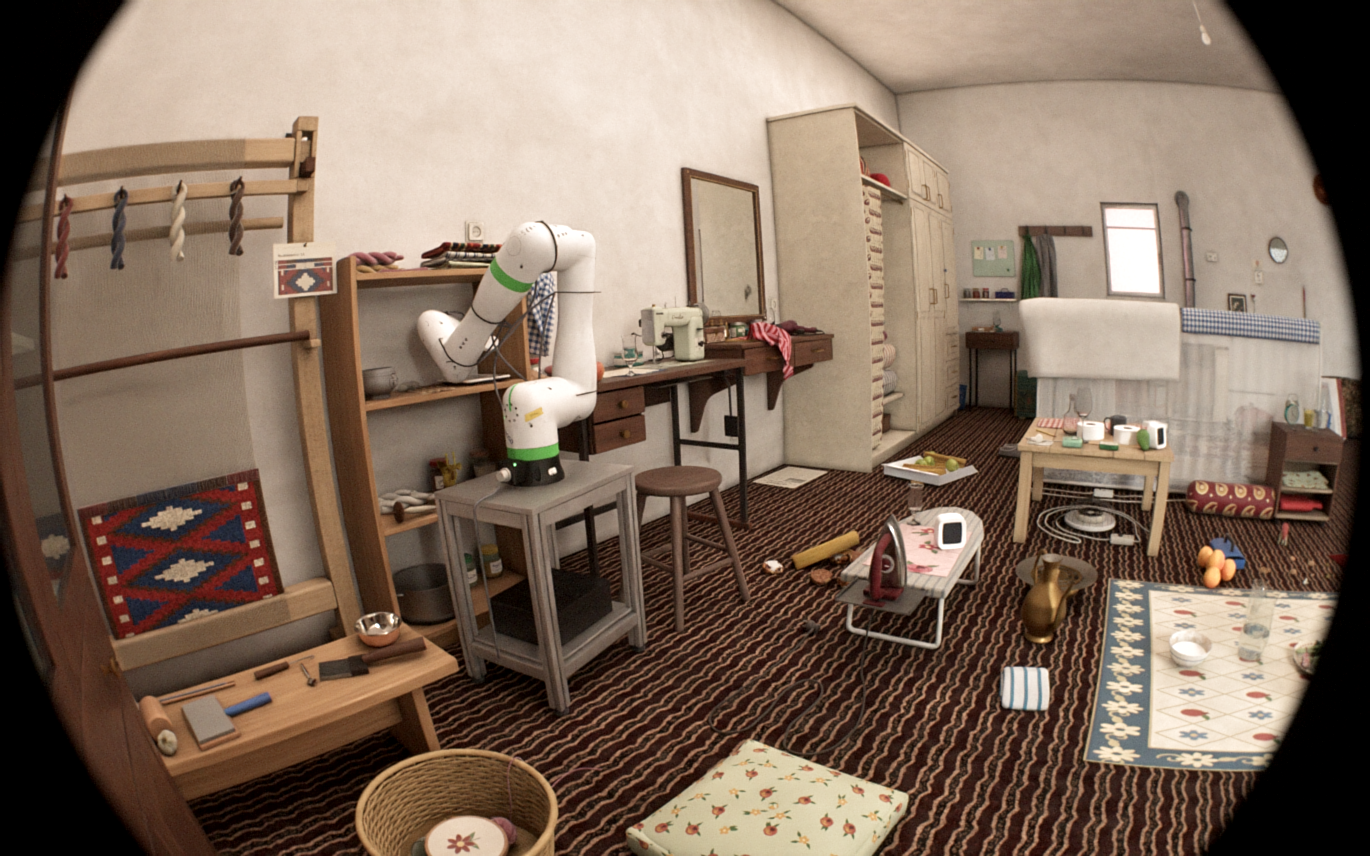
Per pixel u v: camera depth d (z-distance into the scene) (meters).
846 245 3.505
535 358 2.327
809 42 4.144
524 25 2.197
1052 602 1.506
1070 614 1.665
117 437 1.192
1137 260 4.461
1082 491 2.850
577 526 2.657
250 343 1.356
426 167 1.966
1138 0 2.567
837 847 0.855
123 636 1.052
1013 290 5.315
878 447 3.886
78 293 1.047
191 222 1.328
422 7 1.818
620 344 2.799
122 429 1.206
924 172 4.353
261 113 1.442
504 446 2.167
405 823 0.944
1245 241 3.583
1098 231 4.633
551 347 2.493
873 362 3.619
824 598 2.070
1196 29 2.580
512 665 1.508
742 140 3.469
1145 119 4.018
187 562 1.246
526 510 1.374
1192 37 2.728
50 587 0.310
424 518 1.757
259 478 1.441
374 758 1.214
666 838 0.931
